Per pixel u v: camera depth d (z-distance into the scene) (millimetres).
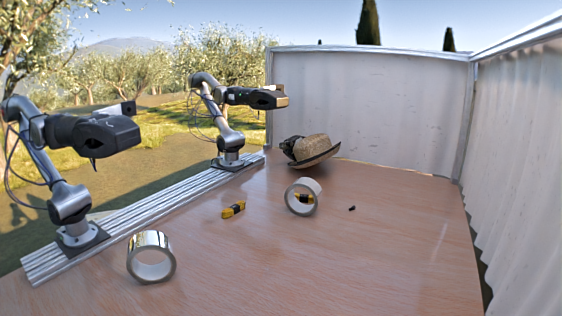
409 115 1083
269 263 587
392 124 1129
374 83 1121
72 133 390
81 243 538
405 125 1104
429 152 1076
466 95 883
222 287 511
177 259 588
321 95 1273
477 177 721
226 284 520
